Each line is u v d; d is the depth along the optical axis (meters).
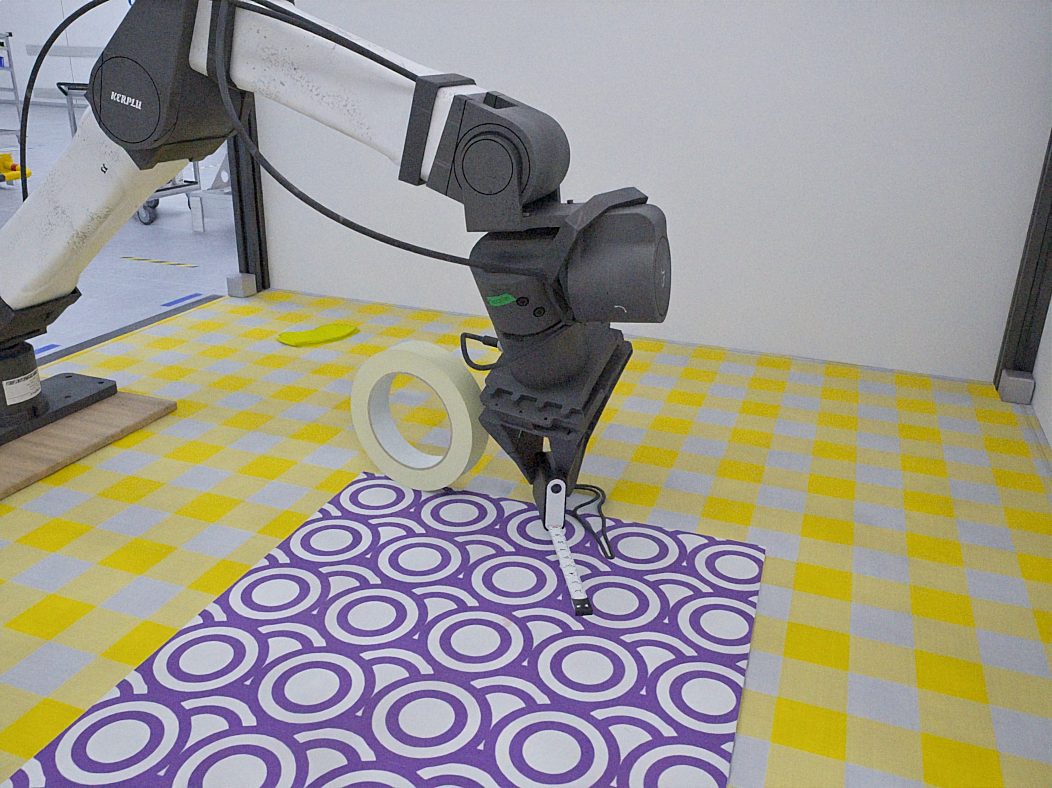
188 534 0.635
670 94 0.986
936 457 0.787
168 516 0.658
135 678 0.488
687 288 1.053
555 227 0.554
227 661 0.503
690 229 1.028
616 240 0.525
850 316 0.999
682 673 0.503
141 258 5.082
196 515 0.660
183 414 0.835
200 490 0.696
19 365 0.752
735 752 0.451
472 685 0.489
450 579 0.585
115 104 0.579
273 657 0.507
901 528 0.668
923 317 0.973
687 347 1.058
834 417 0.867
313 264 1.223
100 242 0.683
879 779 0.437
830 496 0.713
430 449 0.777
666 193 1.024
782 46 0.931
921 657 0.526
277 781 0.423
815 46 0.920
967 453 0.797
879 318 0.989
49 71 14.853
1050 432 0.821
